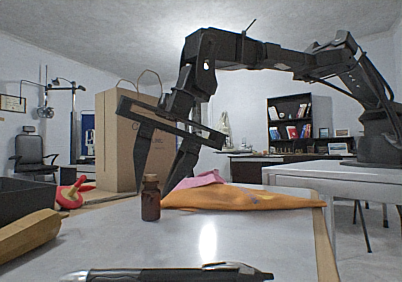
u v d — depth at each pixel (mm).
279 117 4893
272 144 4950
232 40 281
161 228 237
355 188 419
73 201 330
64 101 4674
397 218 2403
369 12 3381
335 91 4392
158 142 550
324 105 4482
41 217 195
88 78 5219
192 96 274
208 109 5836
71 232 230
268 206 292
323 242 195
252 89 5262
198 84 260
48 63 4412
